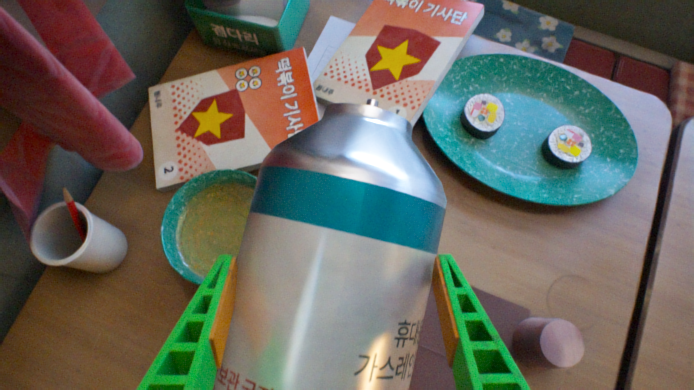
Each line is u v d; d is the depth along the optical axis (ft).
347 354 0.432
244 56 1.862
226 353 0.466
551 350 1.307
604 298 1.531
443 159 1.702
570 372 1.460
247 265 0.478
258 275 0.461
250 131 1.659
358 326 0.436
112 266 1.566
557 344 1.312
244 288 0.472
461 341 0.394
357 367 0.435
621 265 1.565
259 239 0.474
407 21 1.786
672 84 2.807
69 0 1.269
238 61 1.855
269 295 0.448
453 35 1.708
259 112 1.678
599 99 1.678
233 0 1.651
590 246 1.588
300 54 1.732
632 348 1.496
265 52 1.787
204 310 0.446
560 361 1.298
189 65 1.854
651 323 1.501
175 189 1.677
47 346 1.517
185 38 2.048
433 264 0.510
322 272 0.437
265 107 1.682
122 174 1.709
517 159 1.679
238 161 1.630
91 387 1.473
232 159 1.635
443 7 1.777
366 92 1.682
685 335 1.486
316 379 0.426
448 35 1.713
